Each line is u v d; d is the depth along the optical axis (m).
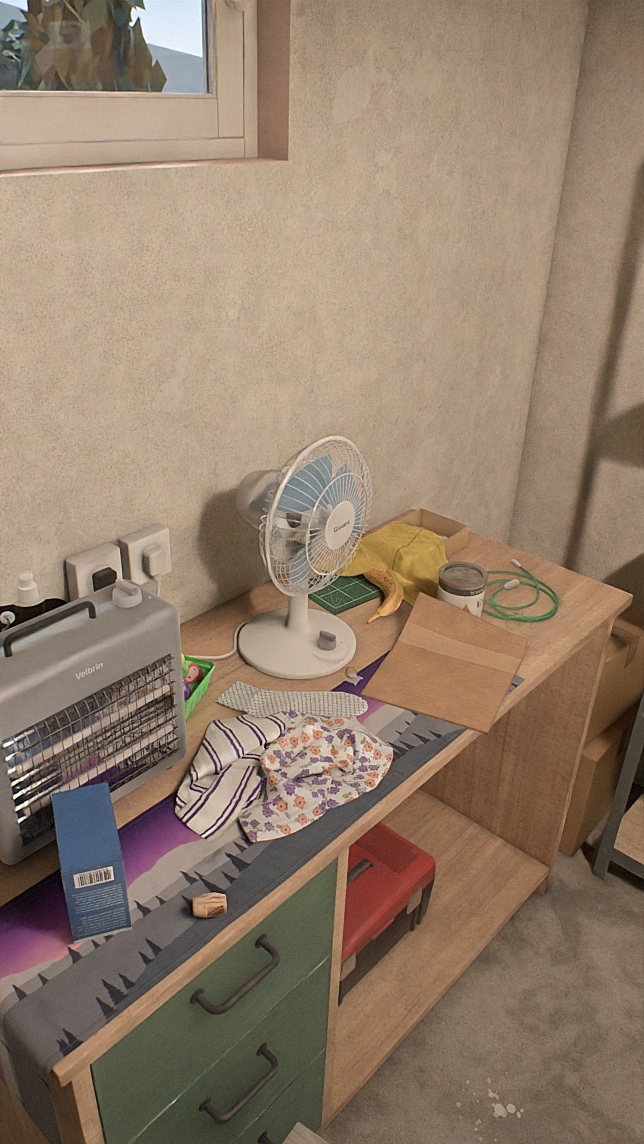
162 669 1.143
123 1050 0.963
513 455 2.353
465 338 1.965
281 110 1.358
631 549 2.260
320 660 1.465
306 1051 1.364
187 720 1.347
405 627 1.567
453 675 1.464
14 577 1.278
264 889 1.067
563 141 1.979
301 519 1.377
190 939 1.000
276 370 1.540
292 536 1.450
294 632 1.498
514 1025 1.842
